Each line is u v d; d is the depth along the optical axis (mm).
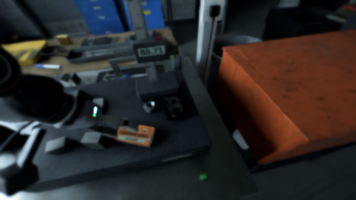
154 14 1982
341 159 1127
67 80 560
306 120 379
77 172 277
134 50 288
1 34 2253
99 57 718
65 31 2886
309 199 959
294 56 590
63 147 294
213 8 504
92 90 437
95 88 443
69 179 286
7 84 118
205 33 608
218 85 809
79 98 197
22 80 131
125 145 312
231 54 615
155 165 343
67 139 308
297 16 2250
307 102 421
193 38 2667
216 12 517
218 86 812
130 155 297
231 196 310
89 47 785
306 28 1782
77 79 581
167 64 664
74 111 178
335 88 457
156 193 318
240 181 329
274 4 3972
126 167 305
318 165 1102
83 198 315
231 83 657
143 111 375
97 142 278
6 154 389
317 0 3825
